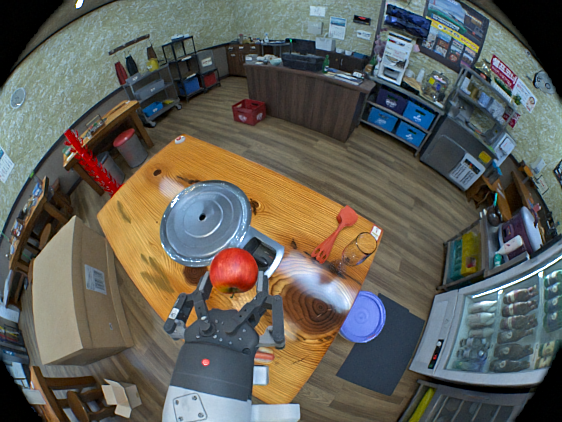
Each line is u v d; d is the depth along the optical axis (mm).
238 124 2173
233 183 715
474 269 842
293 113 2026
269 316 477
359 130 2149
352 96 1446
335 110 1687
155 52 1718
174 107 2671
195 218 629
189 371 98
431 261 1248
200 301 186
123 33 985
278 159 1806
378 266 1255
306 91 1680
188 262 546
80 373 598
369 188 1630
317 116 1879
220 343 146
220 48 2677
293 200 672
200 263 546
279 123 2167
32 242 1067
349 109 1583
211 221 623
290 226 619
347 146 1946
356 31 1713
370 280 1205
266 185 708
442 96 1216
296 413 98
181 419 61
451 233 1378
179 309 178
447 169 1619
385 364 884
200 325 155
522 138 667
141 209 660
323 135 2041
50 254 692
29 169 772
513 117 572
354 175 1710
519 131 664
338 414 723
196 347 118
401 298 1119
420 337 946
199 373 98
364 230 611
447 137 1358
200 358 109
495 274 533
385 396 749
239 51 2694
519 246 419
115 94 1645
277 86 1805
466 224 1430
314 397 811
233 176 734
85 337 513
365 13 1332
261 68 1659
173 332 157
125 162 1928
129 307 1060
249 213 638
